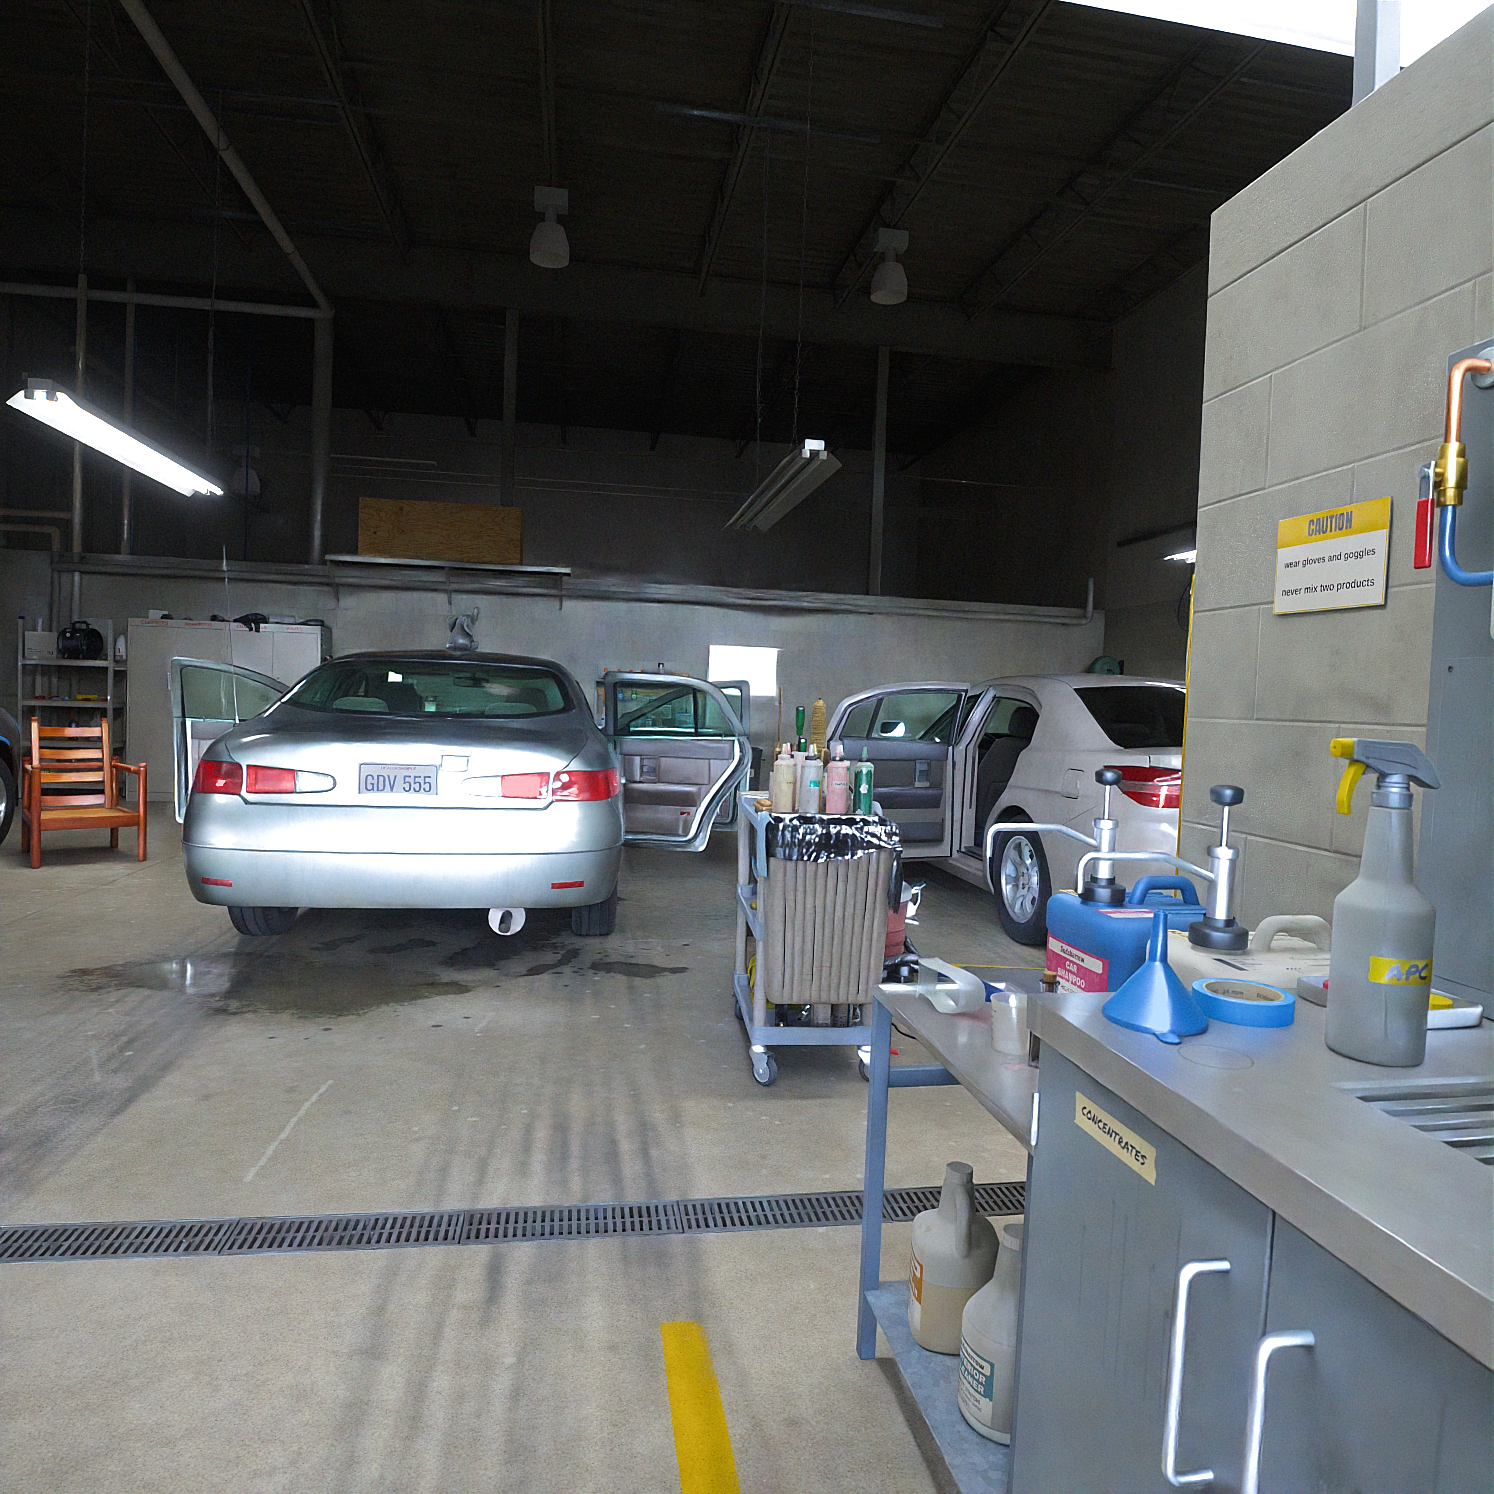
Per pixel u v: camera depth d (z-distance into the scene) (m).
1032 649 11.822
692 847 6.033
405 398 16.299
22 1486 1.437
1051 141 8.172
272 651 9.936
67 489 12.157
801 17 6.840
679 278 11.012
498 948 4.698
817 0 5.960
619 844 4.244
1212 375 1.872
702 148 8.563
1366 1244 0.629
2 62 7.484
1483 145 1.296
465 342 13.530
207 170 8.609
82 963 4.151
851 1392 1.736
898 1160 2.650
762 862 2.949
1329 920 1.542
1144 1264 0.897
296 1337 1.819
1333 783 1.543
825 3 5.969
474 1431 1.605
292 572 10.360
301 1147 2.583
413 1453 1.551
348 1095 2.929
